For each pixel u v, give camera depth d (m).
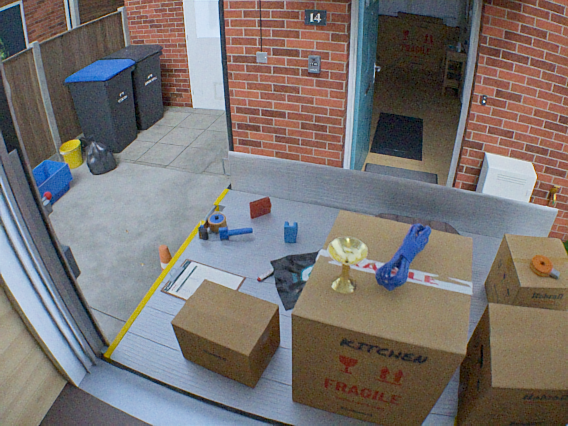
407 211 2.078
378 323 0.970
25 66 3.588
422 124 5.117
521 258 1.408
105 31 4.724
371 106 4.072
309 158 3.399
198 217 3.590
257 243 1.985
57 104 4.250
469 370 1.227
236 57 3.058
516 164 2.714
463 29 6.094
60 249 1.172
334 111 3.082
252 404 1.299
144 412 1.246
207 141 4.758
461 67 6.166
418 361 0.945
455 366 0.912
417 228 1.262
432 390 1.003
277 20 2.782
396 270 1.116
